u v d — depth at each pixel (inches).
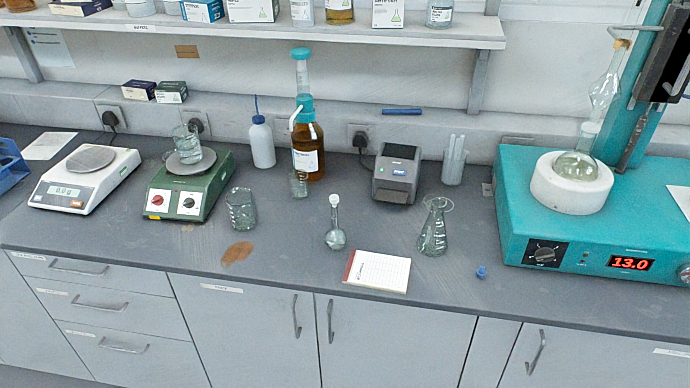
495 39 40.52
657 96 39.06
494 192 48.84
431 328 42.75
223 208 48.57
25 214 48.33
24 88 62.34
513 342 41.73
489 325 40.85
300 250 43.27
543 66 50.14
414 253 42.69
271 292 43.99
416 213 47.35
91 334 56.76
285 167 54.64
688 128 50.53
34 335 60.10
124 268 46.19
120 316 52.55
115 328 54.61
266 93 59.01
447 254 42.51
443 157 54.59
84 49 60.07
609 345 39.46
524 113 54.02
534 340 40.97
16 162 53.95
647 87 38.75
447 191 50.28
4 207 49.36
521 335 40.88
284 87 57.95
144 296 48.83
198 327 50.76
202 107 56.80
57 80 64.16
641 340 38.28
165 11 50.10
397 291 38.78
